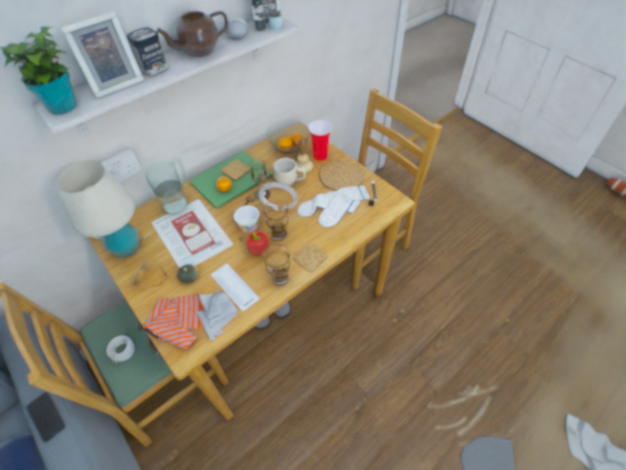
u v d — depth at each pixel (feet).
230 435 5.823
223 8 4.545
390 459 5.588
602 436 5.586
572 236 7.967
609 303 7.020
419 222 8.266
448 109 10.689
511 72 8.931
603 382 6.166
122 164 4.766
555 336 6.664
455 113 10.575
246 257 4.814
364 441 5.742
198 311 4.336
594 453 5.525
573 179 8.973
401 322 6.890
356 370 6.390
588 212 8.354
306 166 5.689
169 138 5.128
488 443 5.655
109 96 3.858
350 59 6.471
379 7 6.181
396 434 5.790
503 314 6.940
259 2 4.381
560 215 8.316
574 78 7.927
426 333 6.755
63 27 3.399
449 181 8.992
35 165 4.207
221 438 5.799
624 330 6.694
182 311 4.332
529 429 5.780
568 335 6.669
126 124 4.623
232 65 5.090
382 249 6.140
